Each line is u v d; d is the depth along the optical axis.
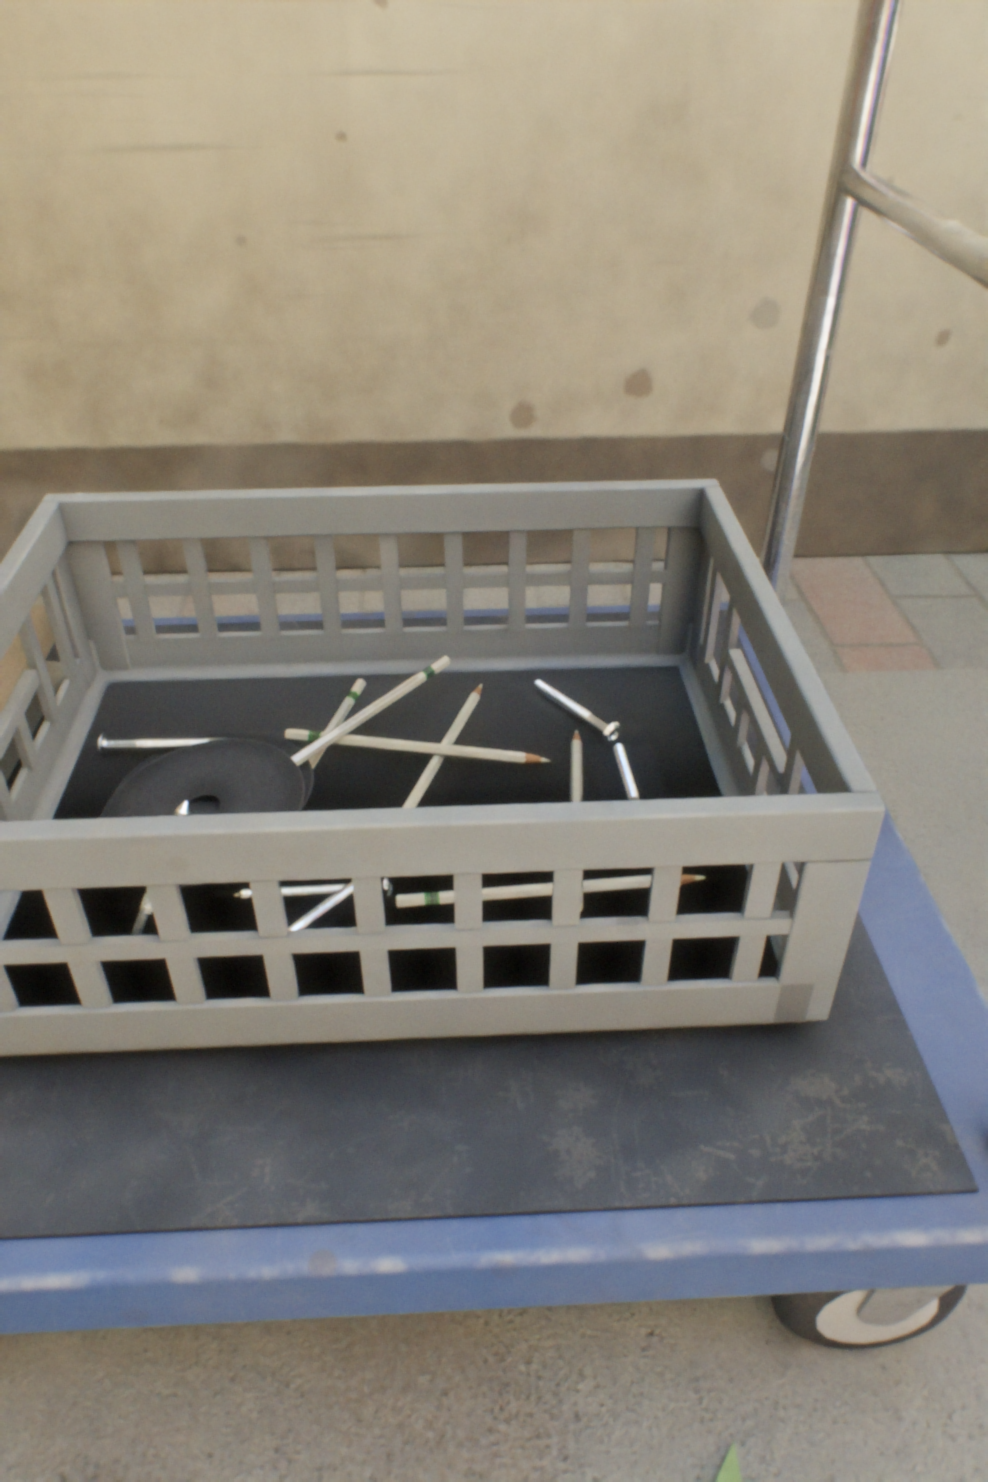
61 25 0.968
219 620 0.883
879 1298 0.541
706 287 1.129
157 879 0.463
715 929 0.500
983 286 0.504
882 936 0.608
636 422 1.211
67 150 1.026
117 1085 0.528
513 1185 0.486
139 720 0.748
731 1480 0.541
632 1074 0.533
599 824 0.457
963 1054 0.545
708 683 0.752
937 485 1.275
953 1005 0.570
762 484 1.263
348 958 0.576
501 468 1.236
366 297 1.118
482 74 1.006
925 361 1.187
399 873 0.468
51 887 0.463
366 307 1.124
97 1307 0.468
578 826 0.457
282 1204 0.479
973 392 1.210
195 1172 0.491
